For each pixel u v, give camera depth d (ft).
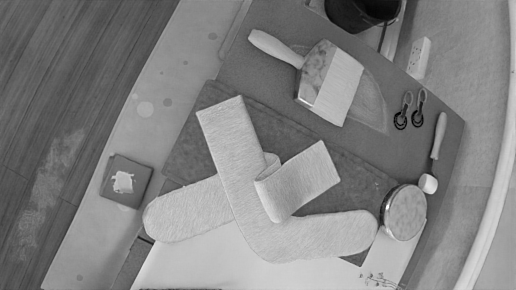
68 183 4.615
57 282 4.535
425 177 2.121
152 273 2.175
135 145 4.632
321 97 2.139
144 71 4.674
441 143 2.218
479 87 2.282
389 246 2.179
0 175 4.618
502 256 1.386
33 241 4.570
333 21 4.624
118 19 4.728
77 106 4.666
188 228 2.166
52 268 4.540
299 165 2.173
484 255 1.563
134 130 4.641
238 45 2.250
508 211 1.499
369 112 2.229
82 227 4.575
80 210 4.581
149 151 4.629
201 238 2.186
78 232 4.569
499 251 1.441
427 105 2.233
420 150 2.216
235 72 2.240
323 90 2.141
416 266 2.329
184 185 2.187
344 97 2.148
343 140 2.219
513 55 1.734
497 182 1.674
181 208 2.173
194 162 2.192
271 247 2.153
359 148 2.216
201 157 2.196
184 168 2.186
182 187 2.183
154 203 2.175
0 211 4.592
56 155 4.633
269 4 2.265
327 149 2.202
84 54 4.702
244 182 2.145
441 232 2.211
